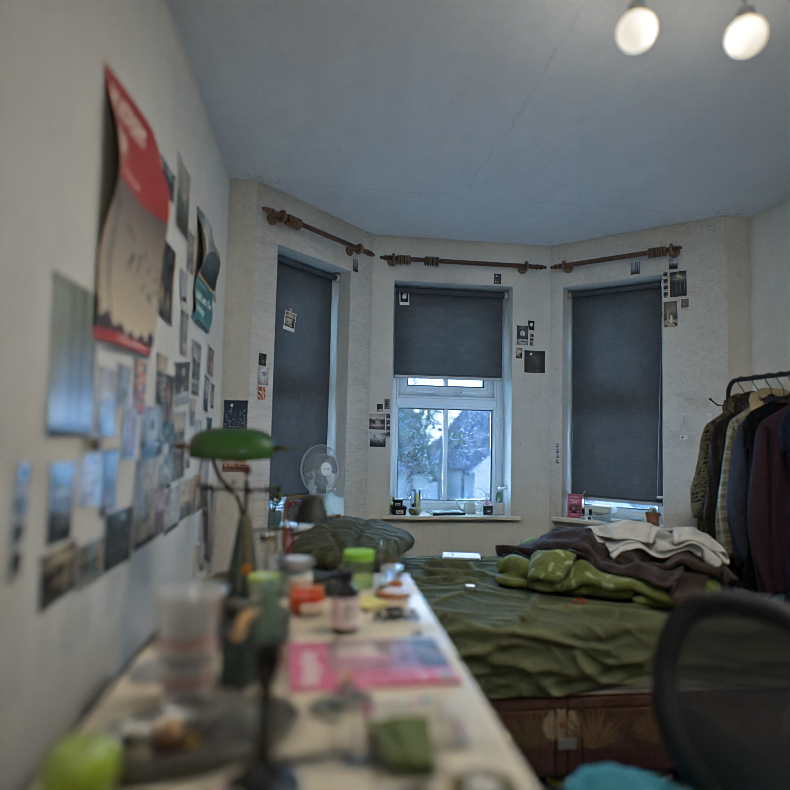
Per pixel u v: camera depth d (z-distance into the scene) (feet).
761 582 8.346
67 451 3.725
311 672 3.393
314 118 7.630
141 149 4.906
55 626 3.631
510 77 6.659
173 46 5.893
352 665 3.508
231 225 9.460
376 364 11.903
